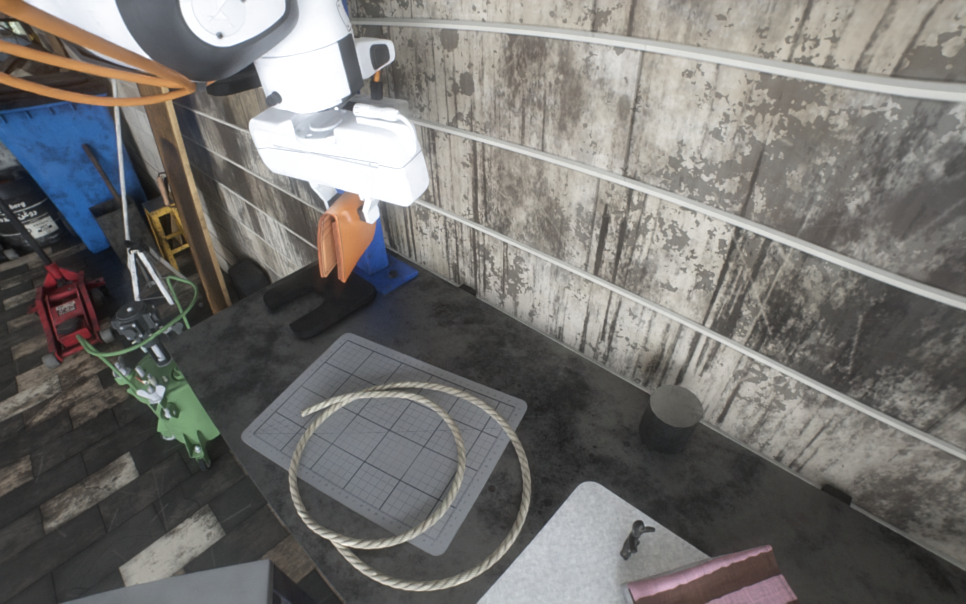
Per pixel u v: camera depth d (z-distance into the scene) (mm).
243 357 627
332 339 655
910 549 392
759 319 434
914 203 295
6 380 1731
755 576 373
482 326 671
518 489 469
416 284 755
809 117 316
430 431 527
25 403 1630
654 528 388
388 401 562
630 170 455
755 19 307
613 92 422
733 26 320
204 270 1791
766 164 357
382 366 609
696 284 469
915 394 356
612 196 488
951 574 375
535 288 656
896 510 419
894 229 312
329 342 650
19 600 1092
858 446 417
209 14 230
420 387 576
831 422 427
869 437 404
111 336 1887
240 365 614
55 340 1822
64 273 2077
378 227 724
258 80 438
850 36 274
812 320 394
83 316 2073
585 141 474
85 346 997
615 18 380
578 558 406
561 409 551
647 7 356
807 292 385
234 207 1572
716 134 375
